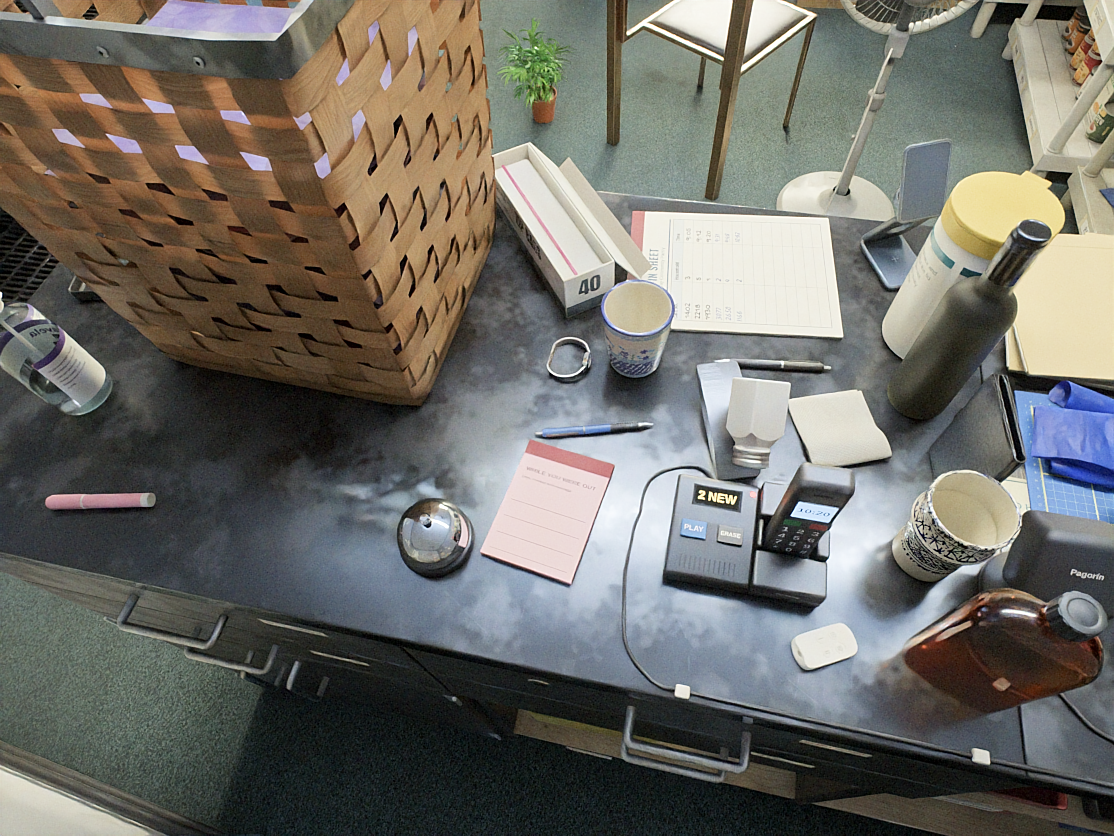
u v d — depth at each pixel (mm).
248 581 741
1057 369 797
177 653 1776
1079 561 590
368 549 753
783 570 679
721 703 651
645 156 2695
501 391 853
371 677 1065
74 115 524
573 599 711
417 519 712
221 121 492
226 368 877
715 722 736
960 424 706
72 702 1726
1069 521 614
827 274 915
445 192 754
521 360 876
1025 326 831
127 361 911
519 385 856
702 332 883
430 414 841
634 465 789
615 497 769
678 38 2345
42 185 615
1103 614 470
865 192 2466
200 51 438
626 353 798
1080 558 589
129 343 927
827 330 866
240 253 632
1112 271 868
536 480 775
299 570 745
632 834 1512
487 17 3287
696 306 899
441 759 1612
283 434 837
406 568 739
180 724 1685
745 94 2866
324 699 1697
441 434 825
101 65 473
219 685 1728
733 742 829
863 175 2570
